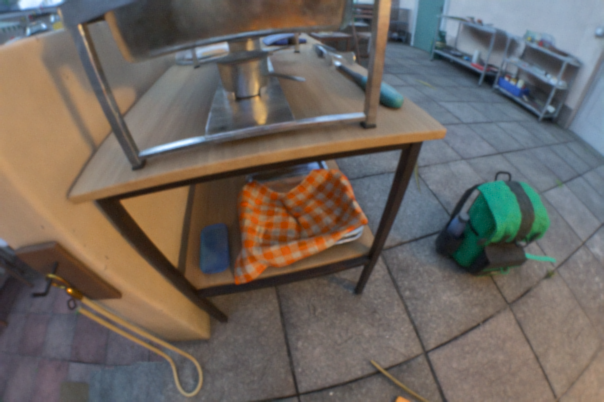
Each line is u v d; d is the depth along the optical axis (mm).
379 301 820
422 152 1493
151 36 191
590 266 746
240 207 661
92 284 321
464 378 569
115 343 1335
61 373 1036
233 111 320
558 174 1318
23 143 178
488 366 578
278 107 321
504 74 2603
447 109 2025
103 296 358
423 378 601
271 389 609
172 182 308
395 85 2449
